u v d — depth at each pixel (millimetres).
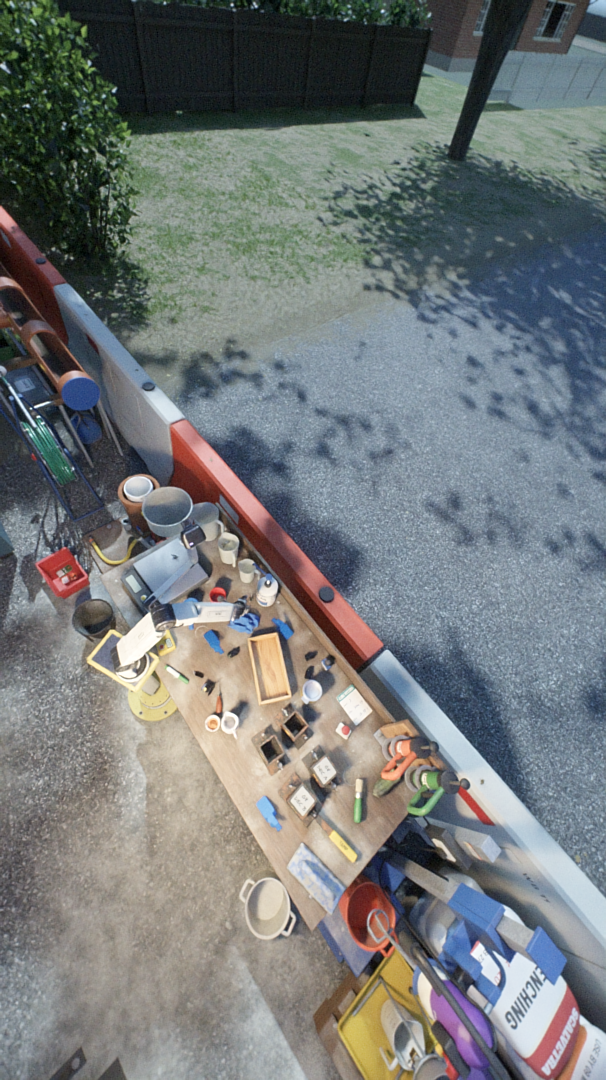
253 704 1690
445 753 1764
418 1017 1750
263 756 1523
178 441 2613
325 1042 1678
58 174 4363
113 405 3388
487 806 1680
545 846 1615
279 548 2214
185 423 2642
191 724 1619
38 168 4232
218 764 1556
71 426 2970
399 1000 1770
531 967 1499
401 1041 1673
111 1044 1689
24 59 3731
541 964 934
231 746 1595
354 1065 1654
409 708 1843
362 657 1958
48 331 2784
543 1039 1403
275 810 1500
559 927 1667
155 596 1535
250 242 5869
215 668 1749
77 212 4258
